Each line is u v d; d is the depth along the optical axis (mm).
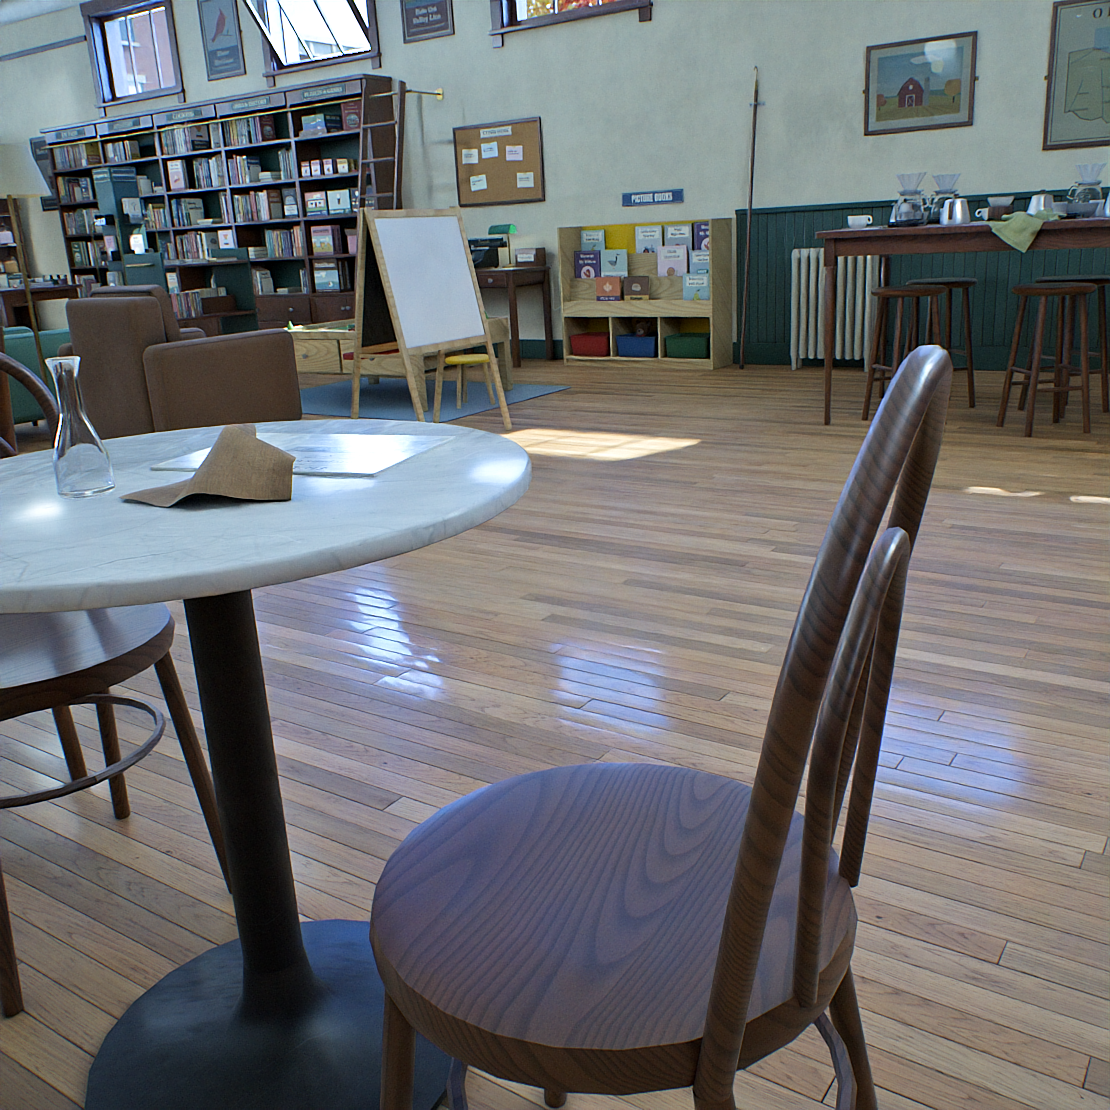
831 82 6661
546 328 8294
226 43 9433
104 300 4659
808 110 6786
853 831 872
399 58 8451
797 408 5667
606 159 7676
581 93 7645
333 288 9153
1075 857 1662
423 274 5076
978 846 1705
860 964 1453
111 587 805
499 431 5489
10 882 1755
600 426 5468
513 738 2155
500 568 3249
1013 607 2707
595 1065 713
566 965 799
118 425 4816
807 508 3725
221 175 9532
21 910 1678
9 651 1508
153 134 10297
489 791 1046
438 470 1118
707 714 2213
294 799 1968
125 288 4744
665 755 2052
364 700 2372
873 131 6582
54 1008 1454
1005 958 1448
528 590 3038
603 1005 751
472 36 8022
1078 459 4211
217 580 822
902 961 1455
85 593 804
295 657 2640
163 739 2237
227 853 1252
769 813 599
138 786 2047
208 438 1382
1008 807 1811
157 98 10147
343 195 8813
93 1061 1355
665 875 905
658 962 797
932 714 2158
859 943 1495
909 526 875
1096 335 6204
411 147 8623
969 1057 1283
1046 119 6042
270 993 1291
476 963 803
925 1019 1347
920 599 2797
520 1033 729
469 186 8394
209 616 1152
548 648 2608
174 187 9949
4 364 1668
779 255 7138
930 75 6321
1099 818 1764
